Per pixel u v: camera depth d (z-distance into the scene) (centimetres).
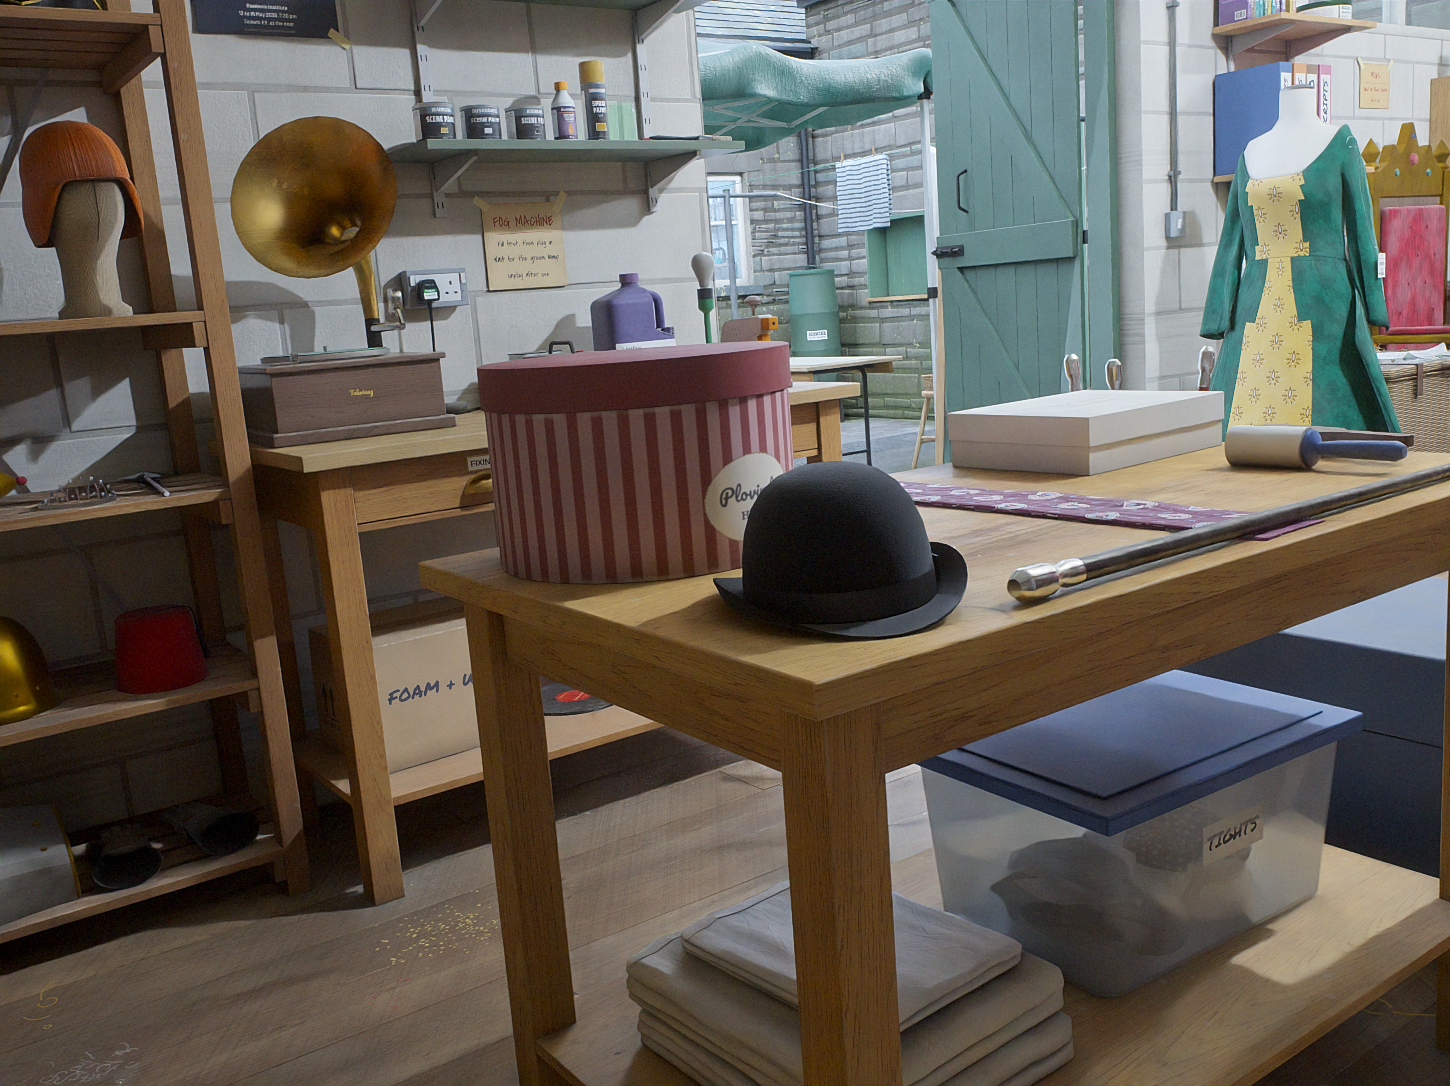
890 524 107.0
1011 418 183.8
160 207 260.2
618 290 311.6
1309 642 205.5
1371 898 174.3
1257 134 446.9
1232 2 445.9
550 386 128.0
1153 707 178.5
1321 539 129.4
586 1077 147.5
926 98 606.0
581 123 317.4
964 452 192.0
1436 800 193.1
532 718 150.9
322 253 254.9
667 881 246.3
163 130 263.3
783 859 251.9
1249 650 214.5
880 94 586.8
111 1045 203.8
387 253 292.8
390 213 249.8
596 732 273.1
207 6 265.3
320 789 297.2
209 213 230.3
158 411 268.4
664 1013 146.4
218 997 216.0
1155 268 450.7
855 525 106.1
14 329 214.7
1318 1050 178.8
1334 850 189.1
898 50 987.4
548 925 155.2
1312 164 387.7
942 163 525.3
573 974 214.5
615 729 274.1
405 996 211.7
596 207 322.2
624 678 126.5
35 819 239.1
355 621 236.7
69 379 258.2
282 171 256.6
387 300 270.2
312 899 250.4
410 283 291.8
